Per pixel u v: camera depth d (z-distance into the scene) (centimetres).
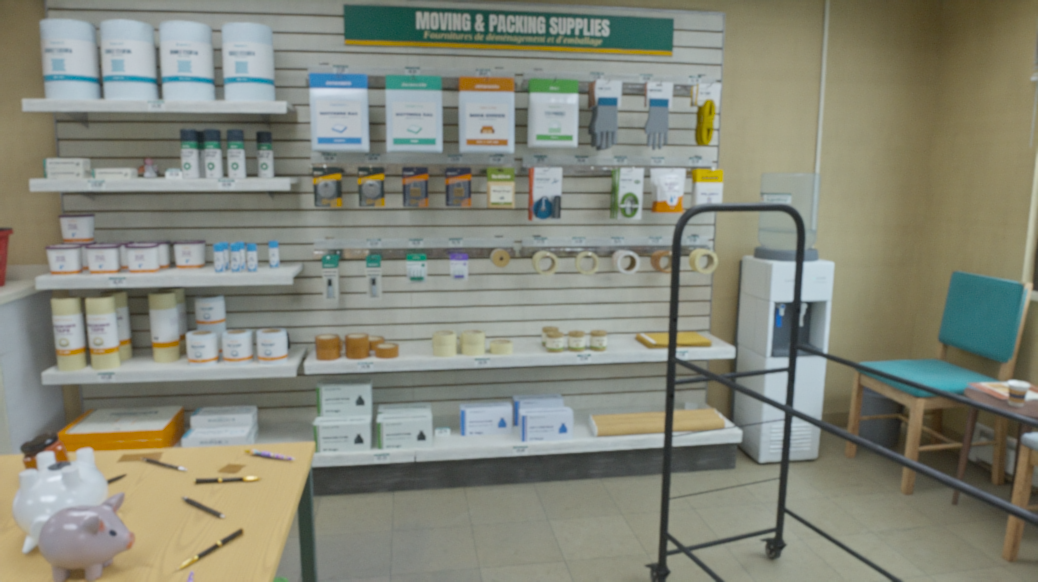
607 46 319.7
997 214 317.1
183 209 302.7
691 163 335.5
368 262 301.8
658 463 318.3
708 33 327.5
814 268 315.8
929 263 361.2
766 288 317.8
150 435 278.5
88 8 283.8
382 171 296.5
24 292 275.9
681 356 317.6
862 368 205.2
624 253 319.1
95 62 272.9
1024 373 304.1
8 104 286.3
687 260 344.1
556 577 236.4
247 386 319.5
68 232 282.5
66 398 309.1
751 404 333.9
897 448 349.0
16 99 286.5
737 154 341.5
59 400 305.2
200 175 286.8
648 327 346.5
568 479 312.4
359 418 296.7
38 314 289.2
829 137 347.9
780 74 338.4
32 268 296.6
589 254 313.7
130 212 299.3
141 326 307.7
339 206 297.8
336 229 314.7
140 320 307.2
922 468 133.0
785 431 237.3
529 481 309.5
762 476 316.8
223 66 278.4
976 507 285.3
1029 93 297.9
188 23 269.1
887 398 344.4
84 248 272.7
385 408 309.6
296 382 322.8
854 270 362.0
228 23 272.1
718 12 326.4
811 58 339.7
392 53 307.6
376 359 297.7
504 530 267.8
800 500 293.0
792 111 342.5
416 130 294.8
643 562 245.8
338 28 301.0
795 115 343.1
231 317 313.4
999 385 284.2
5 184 291.0
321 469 293.4
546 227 330.1
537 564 244.3
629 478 314.7
